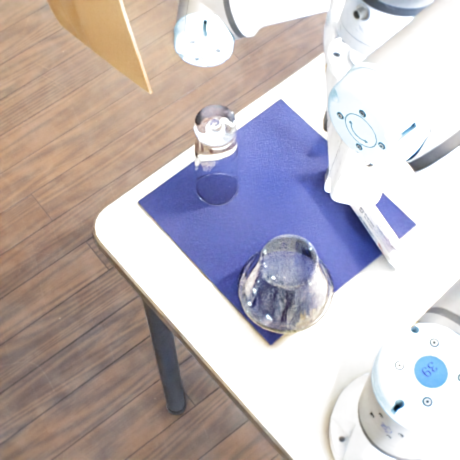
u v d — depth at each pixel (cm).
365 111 51.3
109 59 132.6
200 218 103.7
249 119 110.4
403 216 103.5
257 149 108.0
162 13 212.3
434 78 51.4
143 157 193.9
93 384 170.6
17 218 187.3
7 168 193.0
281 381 95.0
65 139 196.3
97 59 206.3
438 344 74.7
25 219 187.2
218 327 97.9
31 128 197.7
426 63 51.5
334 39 75.4
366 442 83.9
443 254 101.6
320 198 104.8
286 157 107.4
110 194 189.7
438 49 51.9
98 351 173.6
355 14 63.8
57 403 168.9
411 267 100.9
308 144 108.2
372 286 99.9
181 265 101.4
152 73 204.2
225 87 202.2
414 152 53.0
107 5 119.9
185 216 103.9
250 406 93.8
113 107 200.0
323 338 97.1
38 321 176.6
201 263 101.1
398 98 50.6
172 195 105.2
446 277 100.3
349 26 65.5
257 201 104.7
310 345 96.8
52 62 206.0
